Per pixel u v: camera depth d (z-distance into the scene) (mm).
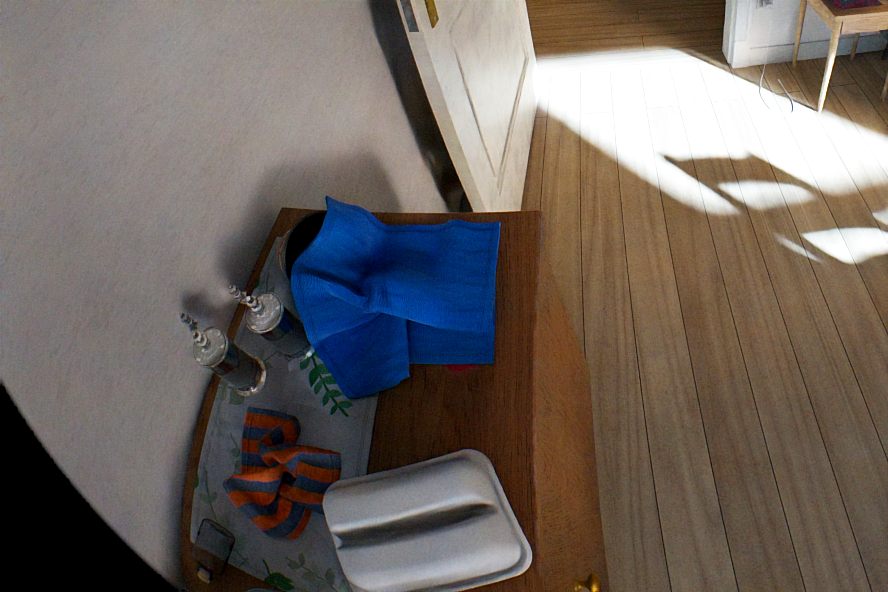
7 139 143
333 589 144
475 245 552
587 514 507
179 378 264
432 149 1289
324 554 178
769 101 2087
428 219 587
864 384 989
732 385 1028
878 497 703
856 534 627
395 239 546
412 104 1191
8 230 113
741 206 1585
